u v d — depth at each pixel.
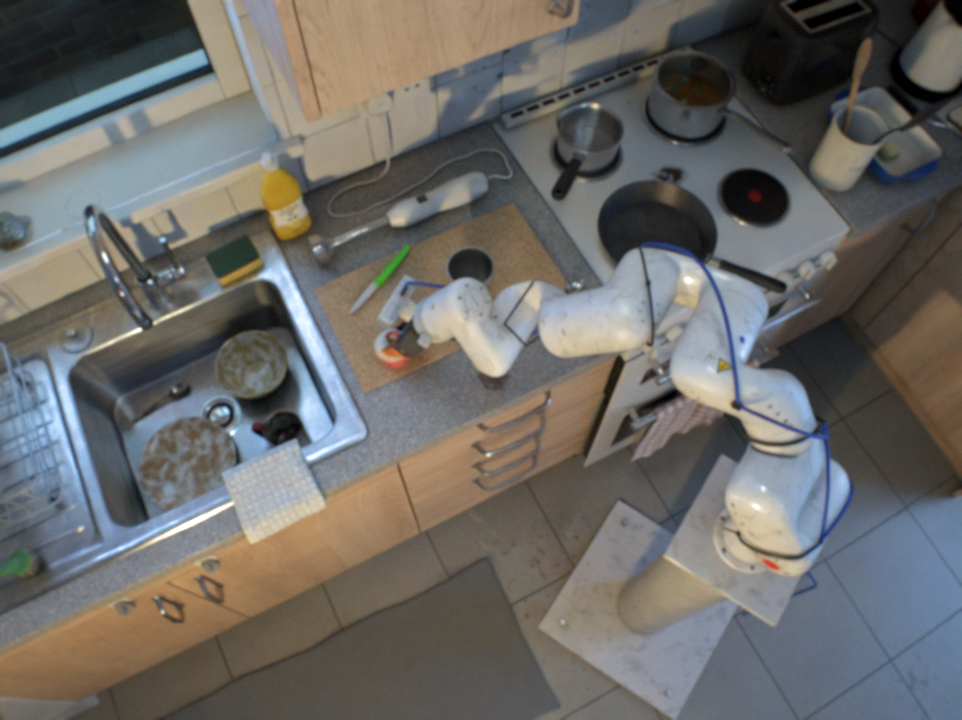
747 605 1.231
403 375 1.390
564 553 2.157
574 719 1.968
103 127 1.358
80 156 1.384
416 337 1.224
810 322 2.211
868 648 2.044
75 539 1.256
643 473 2.260
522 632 2.063
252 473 1.294
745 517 0.936
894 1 1.856
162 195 1.351
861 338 2.426
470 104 1.580
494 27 0.997
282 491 1.287
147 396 1.550
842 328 2.476
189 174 1.372
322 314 1.442
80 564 1.232
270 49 1.012
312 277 1.477
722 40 1.773
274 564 1.636
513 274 1.478
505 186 1.575
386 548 1.992
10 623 1.189
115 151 1.396
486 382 1.385
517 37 1.034
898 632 2.062
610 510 2.211
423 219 1.537
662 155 1.621
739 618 2.081
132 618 1.483
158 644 1.729
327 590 2.105
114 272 1.094
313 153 1.477
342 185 1.573
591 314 0.931
